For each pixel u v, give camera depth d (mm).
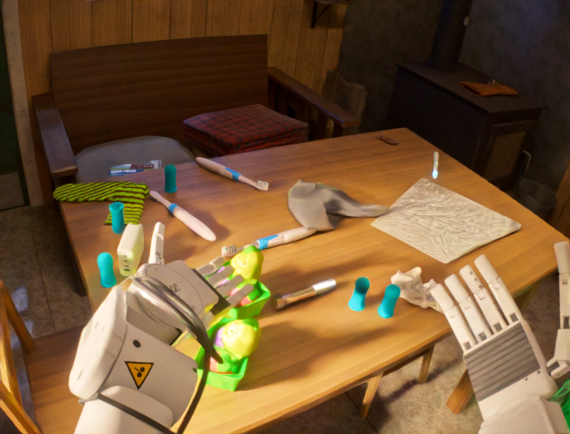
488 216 1194
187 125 2080
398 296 830
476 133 2015
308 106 2353
